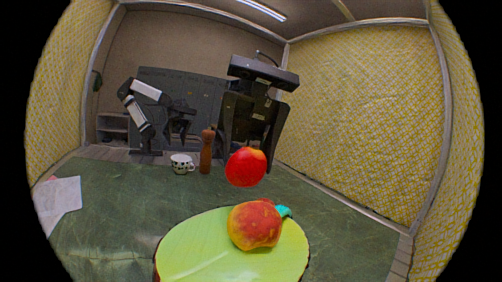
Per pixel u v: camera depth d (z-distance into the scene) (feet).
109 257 0.305
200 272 0.311
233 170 0.647
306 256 0.446
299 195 1.785
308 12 5.647
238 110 0.860
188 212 1.083
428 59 0.613
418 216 0.707
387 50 1.217
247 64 0.673
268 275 0.347
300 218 1.284
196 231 0.506
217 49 8.754
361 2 3.112
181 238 0.439
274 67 0.726
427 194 0.724
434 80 0.620
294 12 6.009
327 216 1.331
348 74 1.921
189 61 8.108
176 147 4.603
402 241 0.667
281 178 2.287
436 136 0.698
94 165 1.065
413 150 1.021
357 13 4.045
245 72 0.691
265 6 5.781
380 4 2.453
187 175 1.754
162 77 6.394
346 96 1.986
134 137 6.316
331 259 0.726
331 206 1.549
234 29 8.817
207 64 8.757
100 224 0.478
